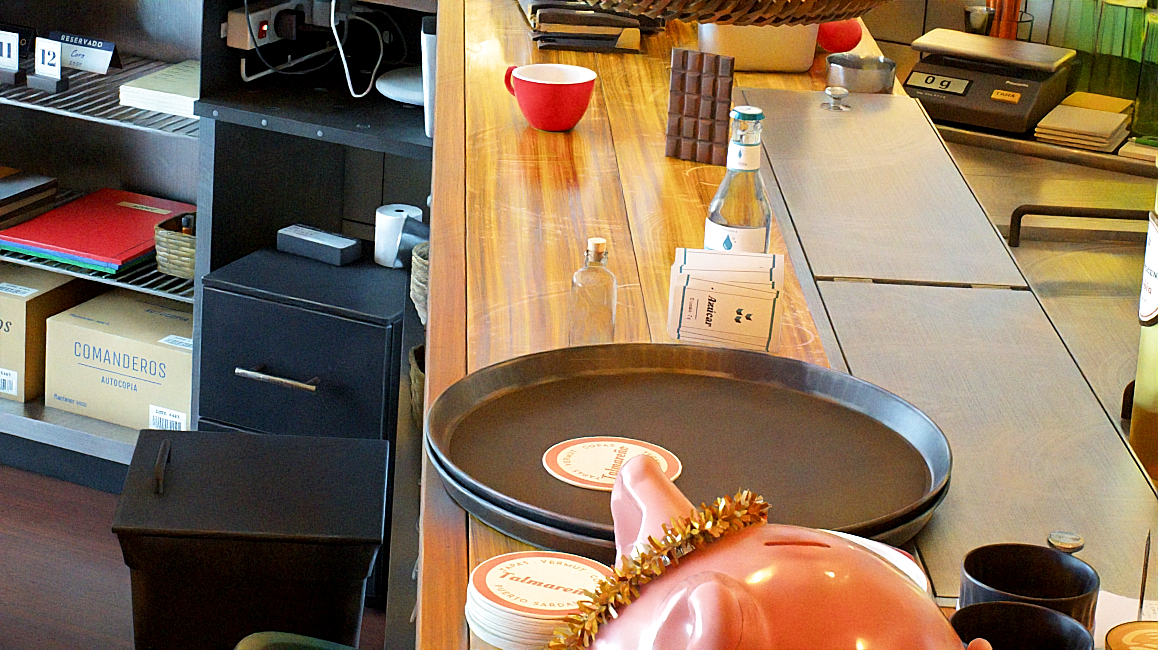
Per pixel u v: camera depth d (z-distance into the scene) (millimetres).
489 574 1931
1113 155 3580
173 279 4536
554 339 2484
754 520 1584
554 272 2665
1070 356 2509
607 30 3519
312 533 3473
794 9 1649
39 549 4417
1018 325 2583
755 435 2235
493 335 2485
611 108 3258
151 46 4856
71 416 4650
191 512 3515
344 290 4235
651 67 3457
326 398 4198
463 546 2044
